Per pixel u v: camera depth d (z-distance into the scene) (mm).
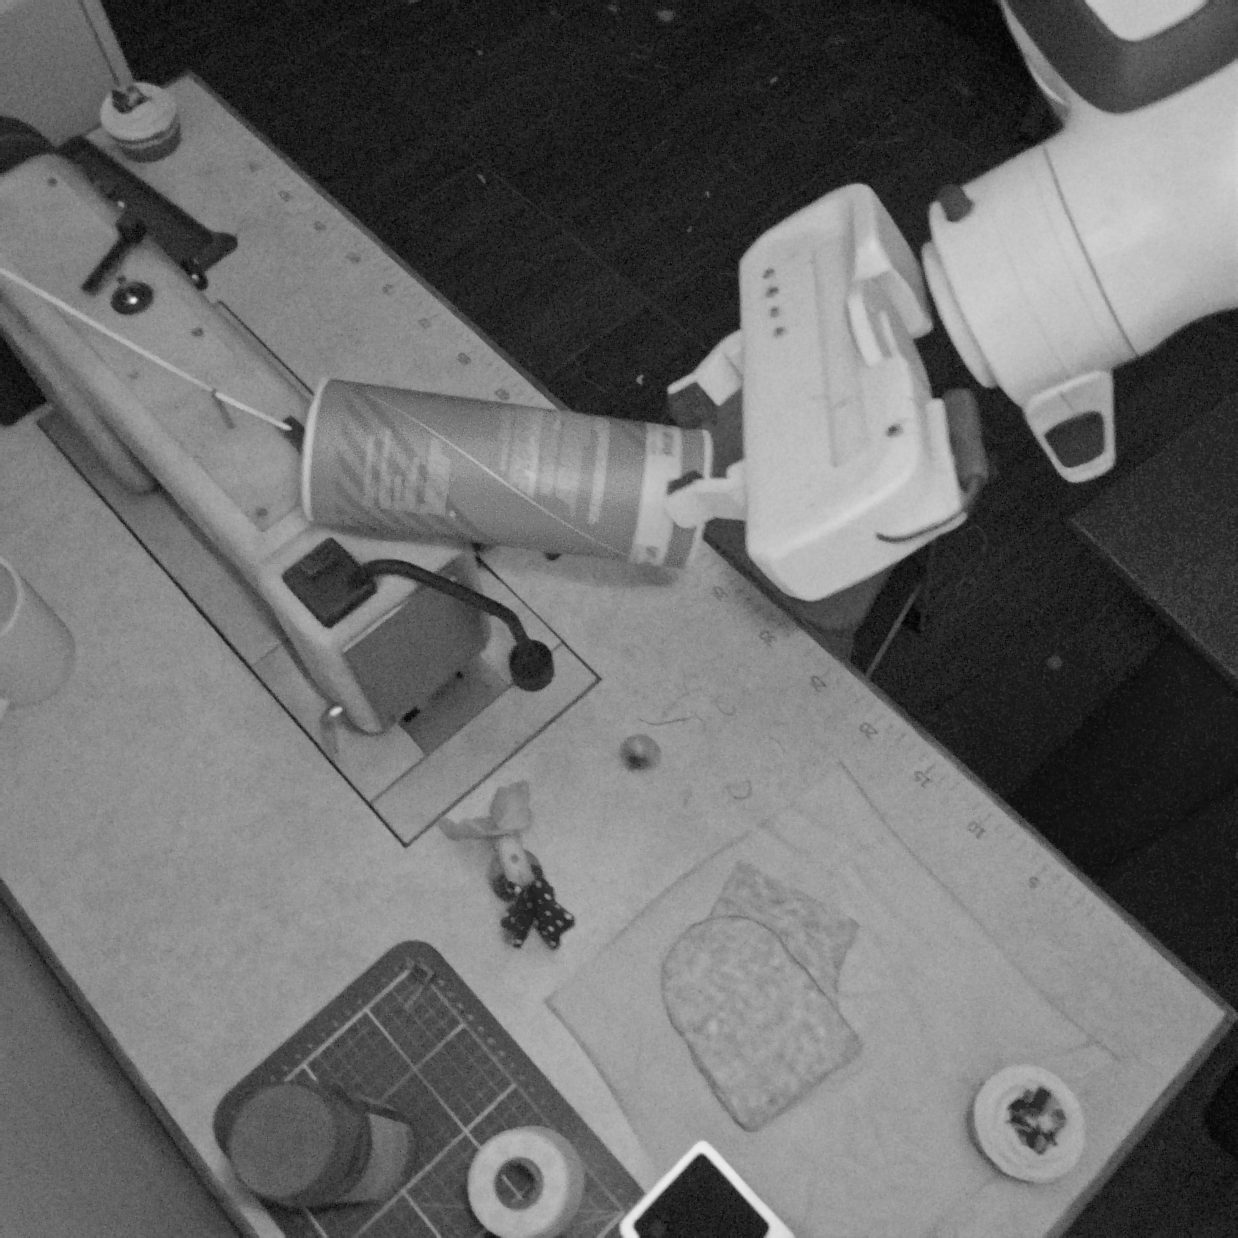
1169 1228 1392
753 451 483
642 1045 760
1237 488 915
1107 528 900
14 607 788
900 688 1687
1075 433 481
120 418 709
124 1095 758
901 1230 714
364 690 683
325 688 737
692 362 1929
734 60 2230
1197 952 1516
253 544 663
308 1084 553
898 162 2118
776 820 823
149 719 856
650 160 2120
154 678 869
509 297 1987
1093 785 1288
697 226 2053
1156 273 411
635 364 1928
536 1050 760
